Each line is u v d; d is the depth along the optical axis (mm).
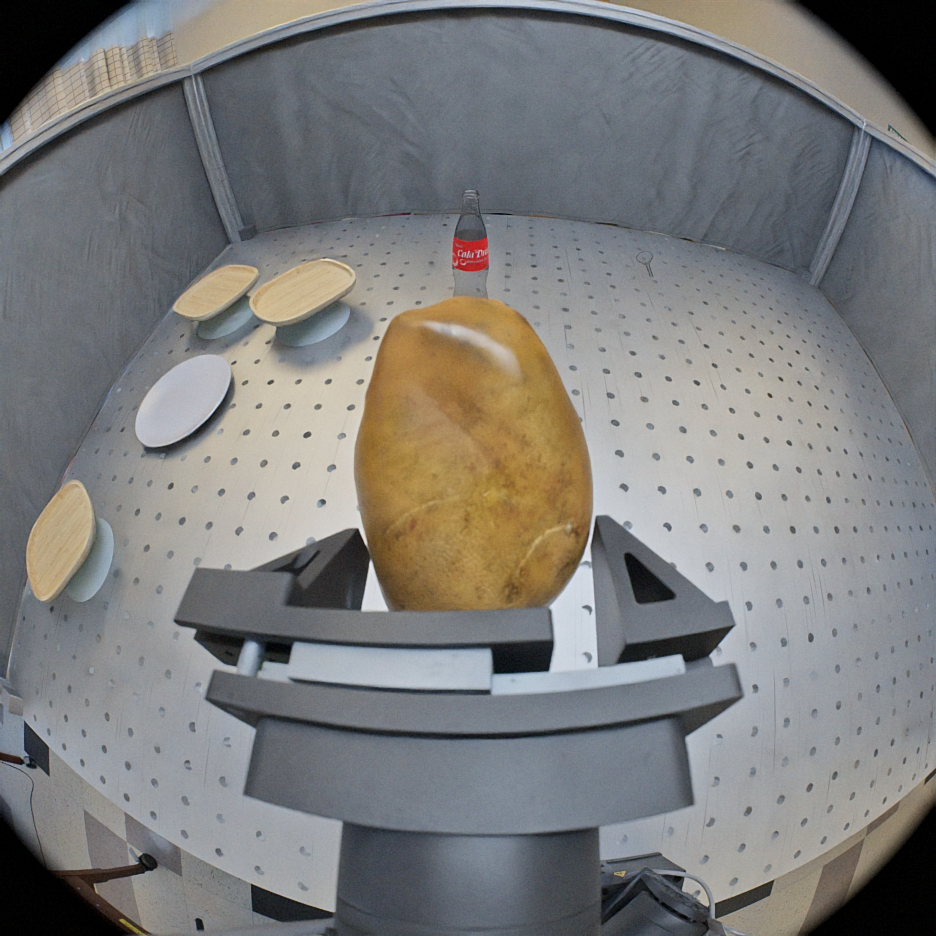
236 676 66
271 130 687
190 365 615
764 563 406
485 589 107
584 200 831
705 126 579
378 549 116
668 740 53
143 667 353
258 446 524
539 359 115
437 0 398
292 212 905
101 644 361
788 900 430
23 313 350
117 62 630
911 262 398
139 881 534
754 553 414
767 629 362
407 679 68
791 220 706
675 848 242
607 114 627
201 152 670
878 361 604
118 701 323
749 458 488
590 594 405
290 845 259
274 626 75
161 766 288
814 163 530
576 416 126
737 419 526
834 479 462
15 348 351
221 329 669
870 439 502
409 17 454
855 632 334
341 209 911
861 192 482
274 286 641
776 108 454
